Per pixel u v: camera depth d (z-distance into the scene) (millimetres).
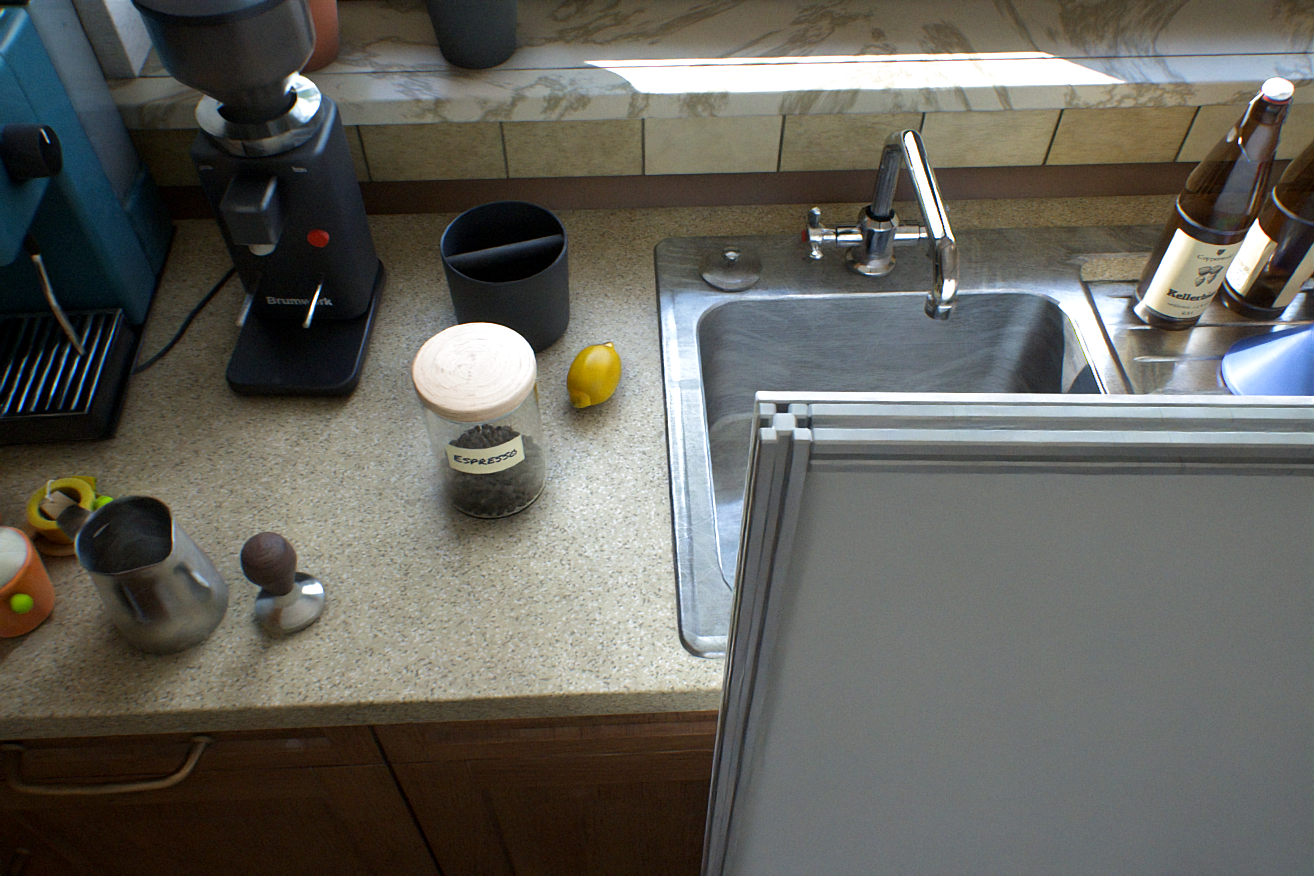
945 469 417
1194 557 502
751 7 1167
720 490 1166
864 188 1203
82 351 955
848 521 481
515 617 874
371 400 1020
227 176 920
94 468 967
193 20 790
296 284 1017
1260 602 534
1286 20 1158
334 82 1072
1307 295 1125
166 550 883
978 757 687
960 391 1224
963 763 694
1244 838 802
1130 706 627
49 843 1106
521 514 939
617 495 952
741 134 1155
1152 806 752
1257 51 1119
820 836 804
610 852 1213
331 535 923
